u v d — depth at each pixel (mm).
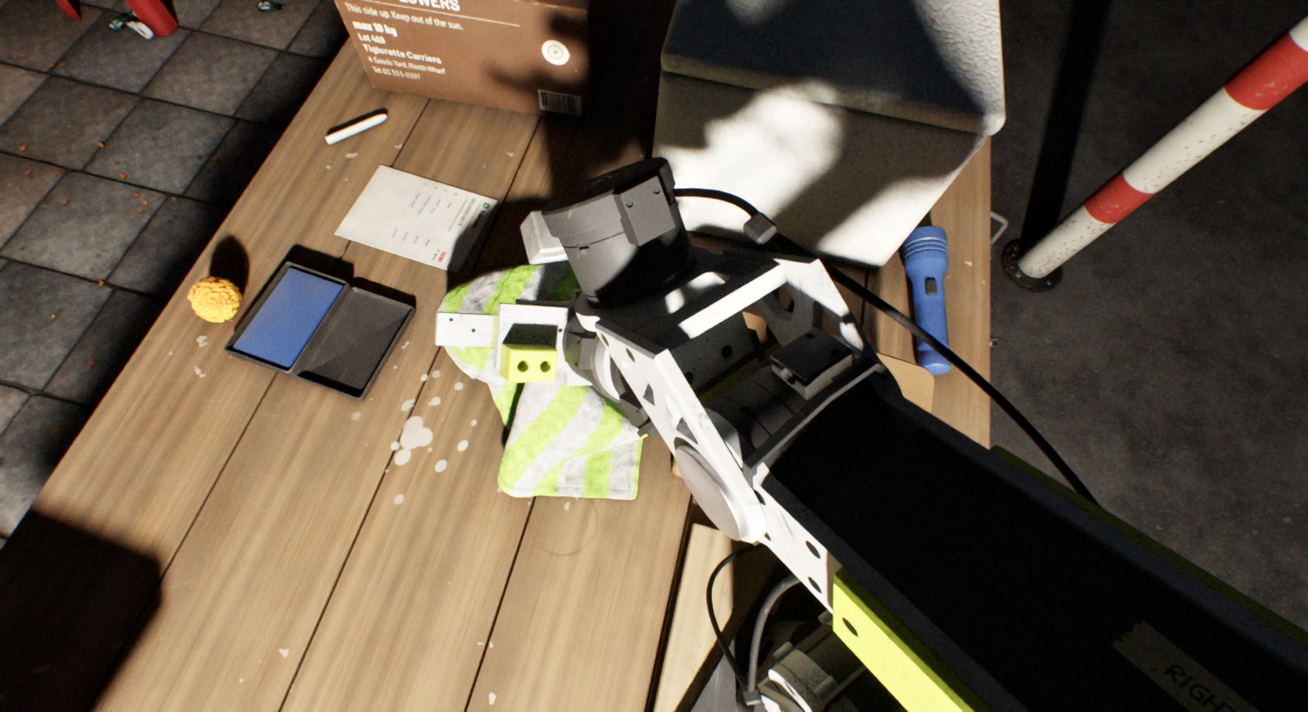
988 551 158
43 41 1749
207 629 467
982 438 571
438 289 603
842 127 477
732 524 204
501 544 506
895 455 188
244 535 497
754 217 237
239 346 551
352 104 698
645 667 474
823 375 199
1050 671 135
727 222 619
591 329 264
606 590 496
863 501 178
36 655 453
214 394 545
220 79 1728
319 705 451
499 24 600
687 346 260
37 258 1456
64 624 463
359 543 500
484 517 514
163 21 1757
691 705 454
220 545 493
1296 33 956
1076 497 162
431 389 559
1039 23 2042
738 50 455
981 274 650
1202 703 124
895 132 471
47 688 445
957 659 140
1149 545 149
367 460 528
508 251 627
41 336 1374
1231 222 1722
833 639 328
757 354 266
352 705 452
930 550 162
